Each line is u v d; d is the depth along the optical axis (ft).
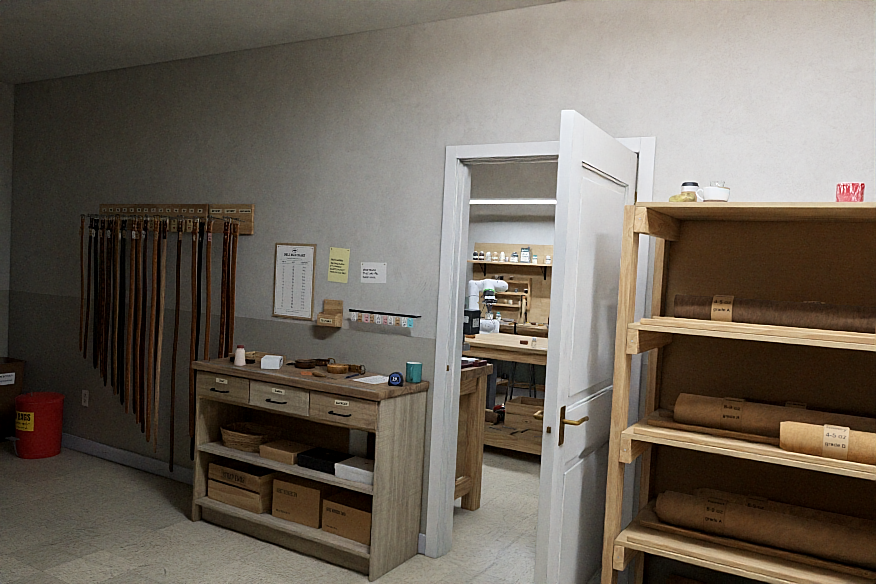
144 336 14.664
